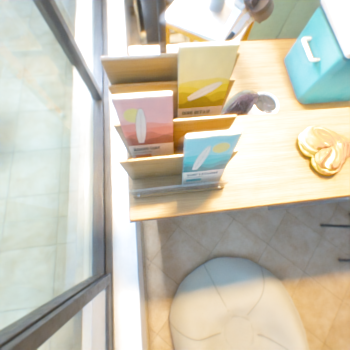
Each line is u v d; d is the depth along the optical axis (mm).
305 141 543
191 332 1114
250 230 1523
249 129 582
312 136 533
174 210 504
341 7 608
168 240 1475
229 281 1292
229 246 1482
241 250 1478
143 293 1274
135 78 367
